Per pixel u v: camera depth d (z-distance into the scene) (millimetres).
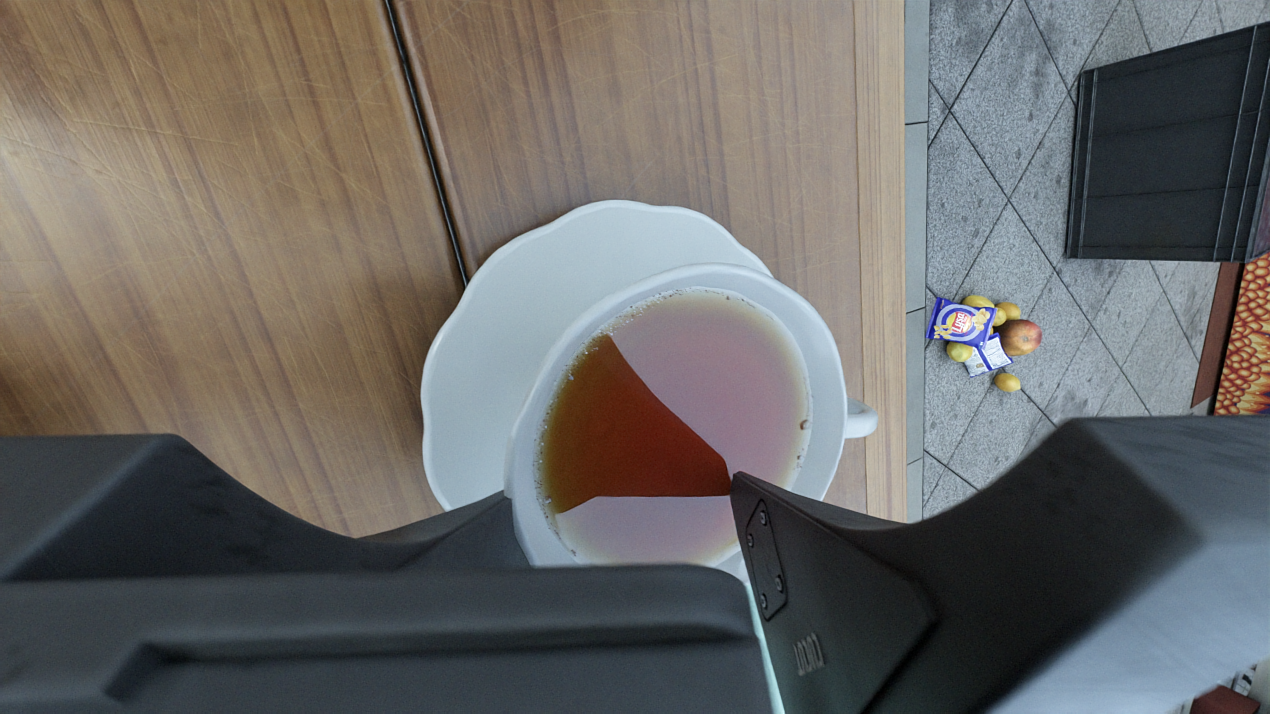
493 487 156
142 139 114
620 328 122
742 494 131
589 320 108
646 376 128
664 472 137
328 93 127
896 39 571
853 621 70
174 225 119
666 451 136
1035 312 1669
